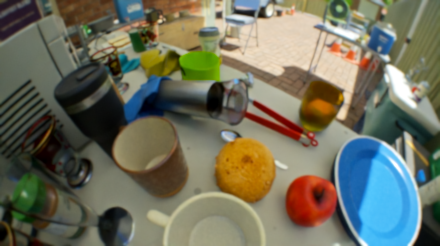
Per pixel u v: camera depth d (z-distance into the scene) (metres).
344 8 1.157
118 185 0.232
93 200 0.209
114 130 0.211
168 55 0.436
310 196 0.167
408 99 0.521
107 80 0.179
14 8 0.073
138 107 0.347
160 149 0.253
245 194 0.188
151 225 0.195
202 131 0.309
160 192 0.199
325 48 2.736
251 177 0.188
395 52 1.824
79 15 1.269
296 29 3.568
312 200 0.164
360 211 0.180
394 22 2.166
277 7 6.660
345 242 0.166
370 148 0.240
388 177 0.210
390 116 0.635
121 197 0.219
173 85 0.278
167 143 0.241
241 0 1.978
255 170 0.191
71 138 0.239
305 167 0.256
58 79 0.176
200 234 0.186
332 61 2.305
